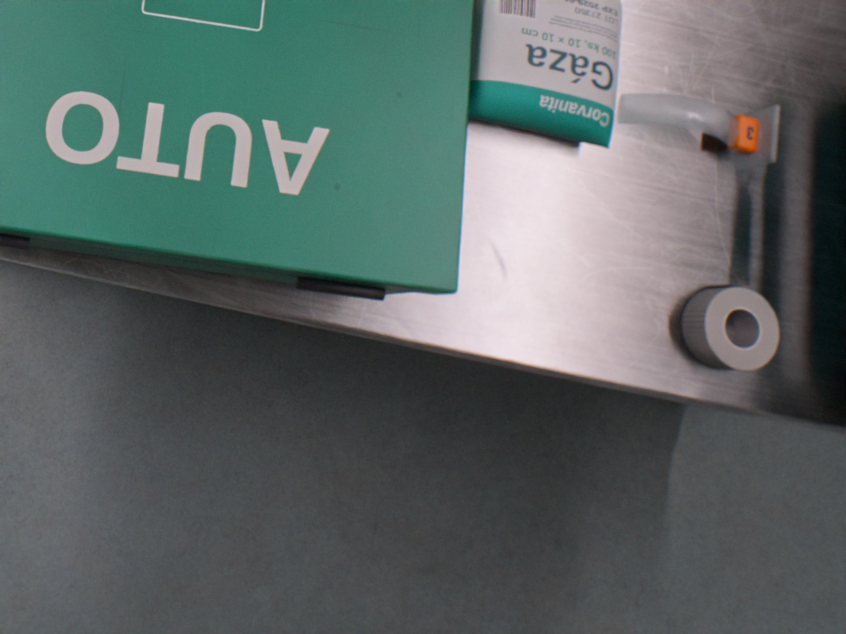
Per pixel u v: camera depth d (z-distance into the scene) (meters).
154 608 1.304
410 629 1.316
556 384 1.410
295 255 0.532
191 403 1.373
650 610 1.339
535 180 0.659
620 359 0.633
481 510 1.360
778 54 0.694
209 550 1.326
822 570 1.365
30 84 0.547
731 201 0.664
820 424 0.630
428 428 1.384
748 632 1.338
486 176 0.658
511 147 0.664
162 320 1.399
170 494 1.342
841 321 0.648
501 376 1.408
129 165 0.539
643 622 1.334
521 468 1.377
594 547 1.356
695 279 0.649
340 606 1.318
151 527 1.329
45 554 1.313
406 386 1.397
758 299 0.623
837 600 1.355
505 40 0.635
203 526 1.334
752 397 0.632
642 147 0.670
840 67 0.695
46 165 0.536
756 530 1.374
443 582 1.333
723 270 0.652
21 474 1.336
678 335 0.639
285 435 1.370
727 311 0.620
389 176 0.547
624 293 0.644
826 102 0.687
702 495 1.382
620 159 0.667
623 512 1.370
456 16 0.573
